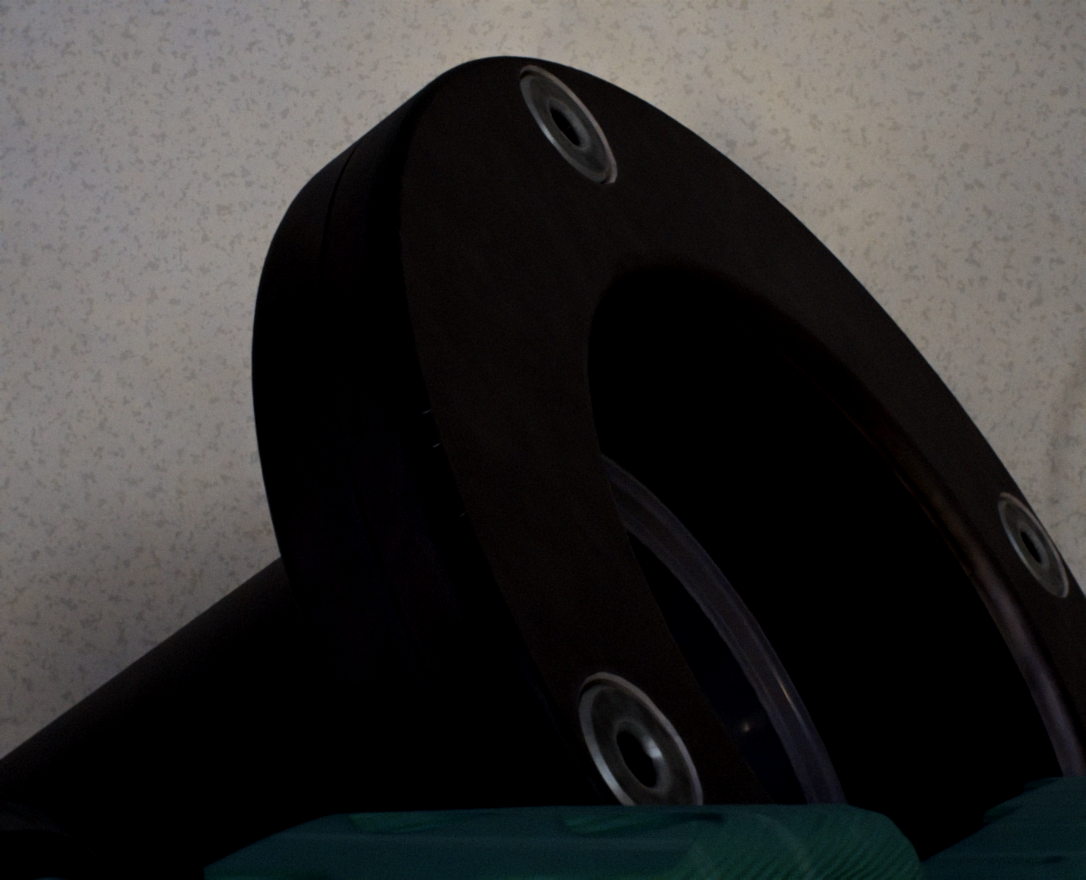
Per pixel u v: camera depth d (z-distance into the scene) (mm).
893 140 259
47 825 109
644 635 147
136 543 258
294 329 152
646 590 151
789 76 259
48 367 259
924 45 259
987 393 258
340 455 144
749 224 203
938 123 259
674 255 185
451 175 162
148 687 185
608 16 259
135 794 177
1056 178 259
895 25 259
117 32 259
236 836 170
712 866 85
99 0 259
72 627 258
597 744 135
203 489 258
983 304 258
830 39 259
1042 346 258
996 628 205
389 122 166
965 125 259
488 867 86
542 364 157
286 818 167
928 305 258
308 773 167
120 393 258
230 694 175
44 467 258
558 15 259
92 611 258
